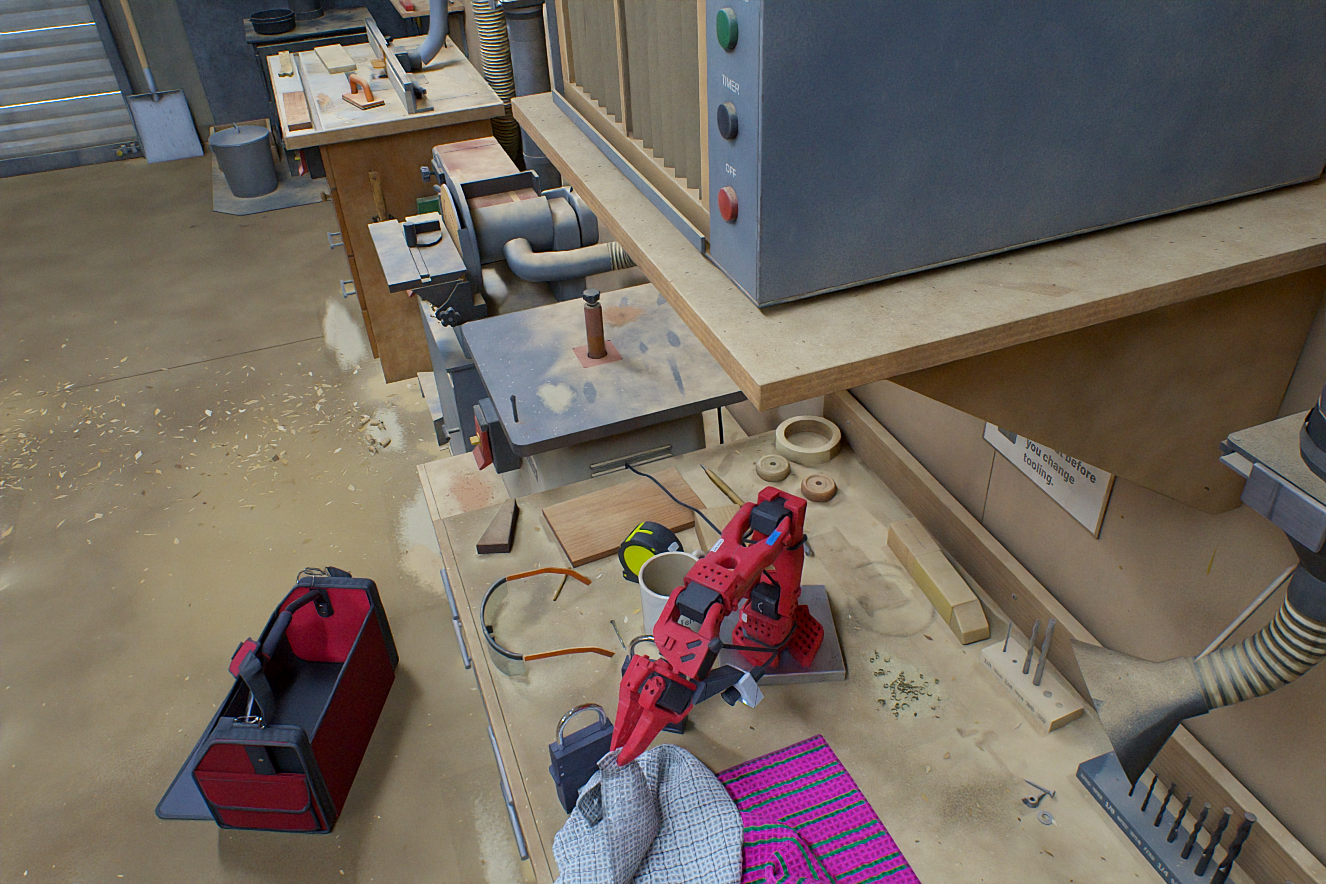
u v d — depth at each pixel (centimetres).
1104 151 62.9
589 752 102.3
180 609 256.0
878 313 60.5
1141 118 62.5
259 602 256.7
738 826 98.9
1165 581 100.9
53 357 365.7
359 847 198.9
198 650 244.2
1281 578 82.0
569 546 137.9
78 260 434.0
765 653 113.6
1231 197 69.2
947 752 109.5
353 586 217.5
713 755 110.6
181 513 288.0
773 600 109.1
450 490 193.5
